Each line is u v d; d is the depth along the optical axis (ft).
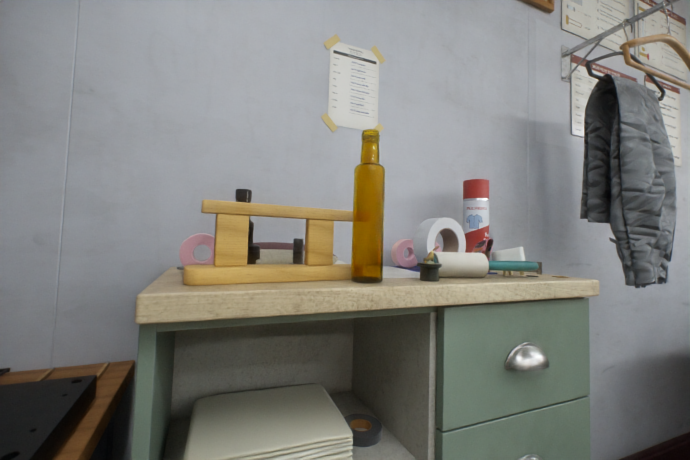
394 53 2.918
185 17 2.259
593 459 3.780
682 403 4.572
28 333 1.875
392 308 1.526
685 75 4.916
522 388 1.889
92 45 2.045
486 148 3.308
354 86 2.744
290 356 2.414
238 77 2.383
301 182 2.539
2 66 1.873
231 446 1.509
